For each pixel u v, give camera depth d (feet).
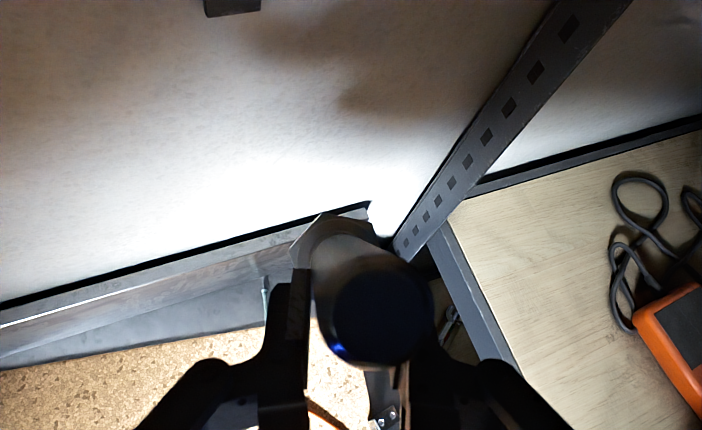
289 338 0.482
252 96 0.919
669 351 1.551
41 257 1.164
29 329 1.338
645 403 1.548
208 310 1.620
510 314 1.592
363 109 1.106
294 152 1.164
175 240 1.353
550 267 1.691
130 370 1.496
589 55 1.282
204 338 1.572
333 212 1.607
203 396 0.417
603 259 1.744
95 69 0.728
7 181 0.878
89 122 0.822
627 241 1.795
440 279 3.034
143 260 1.392
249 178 1.195
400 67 1.013
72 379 1.458
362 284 0.346
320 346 1.626
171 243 1.360
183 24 0.714
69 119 0.799
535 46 1.039
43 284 1.294
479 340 1.632
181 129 0.929
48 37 0.652
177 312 1.599
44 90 0.728
